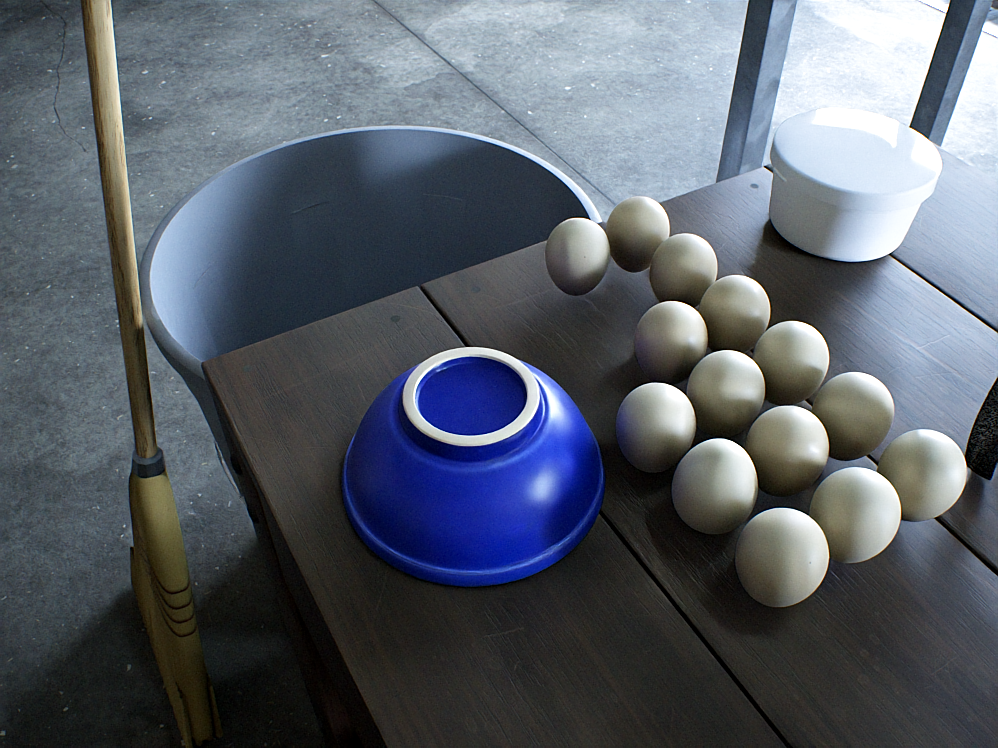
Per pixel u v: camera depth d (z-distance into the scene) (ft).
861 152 2.109
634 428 1.590
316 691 2.501
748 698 1.412
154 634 3.957
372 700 1.405
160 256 3.266
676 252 1.899
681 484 1.513
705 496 1.478
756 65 3.027
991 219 2.311
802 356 1.687
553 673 1.435
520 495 1.500
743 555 1.419
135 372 3.035
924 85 3.713
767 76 3.059
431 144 3.832
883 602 1.518
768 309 1.820
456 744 1.354
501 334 2.006
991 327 2.019
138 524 3.523
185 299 3.477
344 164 3.877
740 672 1.432
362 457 1.593
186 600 3.440
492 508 1.490
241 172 3.638
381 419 1.590
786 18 2.932
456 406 1.564
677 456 1.611
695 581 1.553
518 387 1.595
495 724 1.376
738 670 1.435
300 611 1.973
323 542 1.617
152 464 3.299
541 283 2.132
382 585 1.553
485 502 1.488
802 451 1.527
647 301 2.082
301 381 1.906
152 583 3.596
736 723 1.372
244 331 3.957
